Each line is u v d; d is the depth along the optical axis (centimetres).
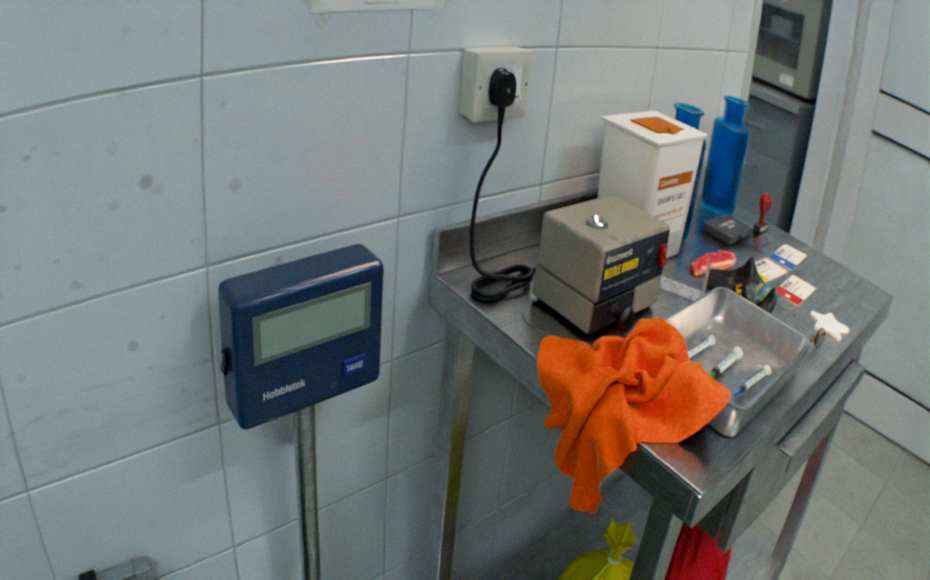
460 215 106.9
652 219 100.4
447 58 94.8
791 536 144.5
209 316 83.6
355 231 94.7
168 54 68.5
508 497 144.3
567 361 89.2
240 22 73.1
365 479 112.9
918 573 170.0
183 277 79.1
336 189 90.2
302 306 81.3
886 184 213.2
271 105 79.6
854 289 120.7
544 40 105.9
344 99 86.2
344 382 90.0
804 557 177.8
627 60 121.3
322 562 112.9
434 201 102.4
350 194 92.0
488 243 109.9
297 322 81.6
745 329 99.9
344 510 112.1
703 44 136.6
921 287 209.3
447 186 103.1
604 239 92.0
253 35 74.8
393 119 92.4
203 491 91.4
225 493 94.2
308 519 96.9
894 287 217.8
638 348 85.5
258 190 82.4
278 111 80.5
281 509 102.6
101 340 73.8
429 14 90.1
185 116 72.6
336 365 88.1
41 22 57.2
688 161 112.5
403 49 89.4
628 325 93.9
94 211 68.5
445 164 101.4
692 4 129.3
